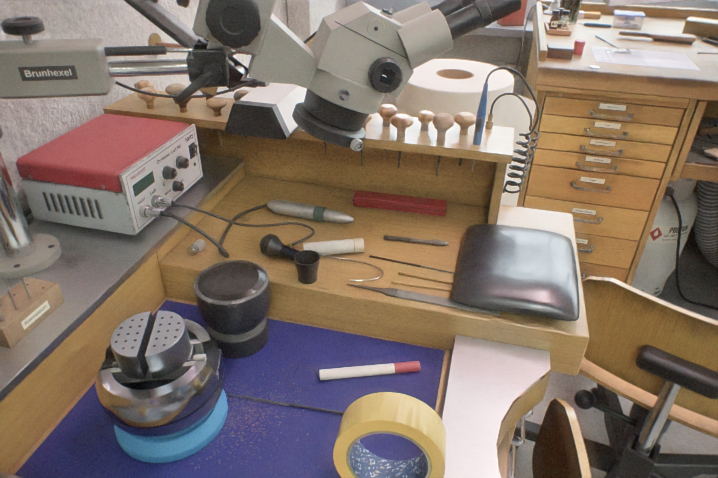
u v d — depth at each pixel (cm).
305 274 74.4
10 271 69.3
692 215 195.2
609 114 135.3
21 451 58.7
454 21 66.2
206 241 84.1
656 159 138.2
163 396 53.6
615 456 134.9
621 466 106.2
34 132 84.3
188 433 59.0
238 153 101.2
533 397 67.6
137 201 76.4
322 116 70.3
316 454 59.6
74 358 64.6
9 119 79.6
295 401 65.7
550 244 78.7
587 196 147.7
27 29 60.4
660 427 99.2
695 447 157.0
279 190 98.6
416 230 87.9
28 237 71.7
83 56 62.4
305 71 68.1
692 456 139.2
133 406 53.3
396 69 66.5
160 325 56.6
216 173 96.5
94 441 60.5
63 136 82.5
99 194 74.7
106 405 54.6
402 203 91.7
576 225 153.0
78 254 74.7
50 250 73.3
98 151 78.1
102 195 74.7
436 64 112.8
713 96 125.5
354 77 67.5
